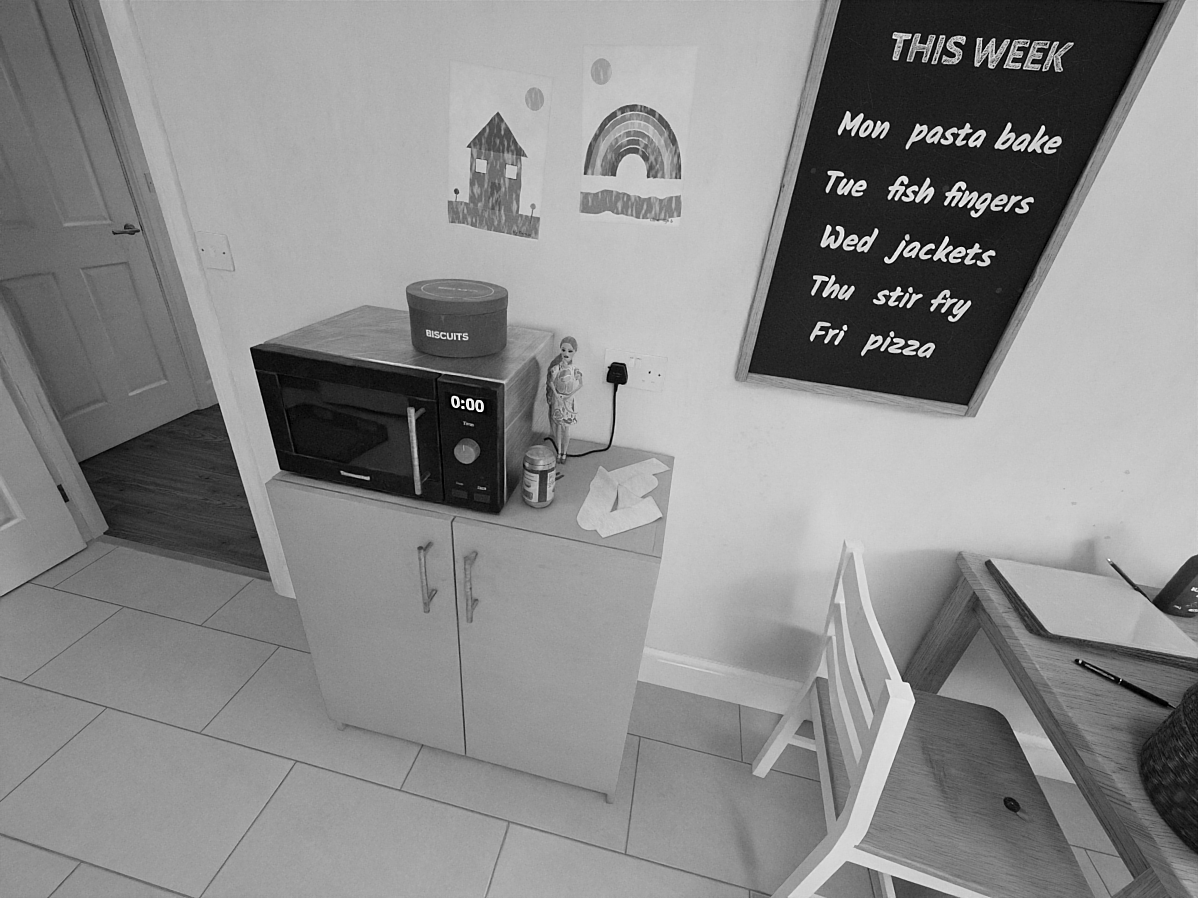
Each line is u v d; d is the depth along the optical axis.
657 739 1.490
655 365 1.158
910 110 0.854
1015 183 0.871
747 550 1.354
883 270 0.972
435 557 1.002
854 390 1.080
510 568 0.975
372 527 0.998
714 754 1.467
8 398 1.630
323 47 1.001
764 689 1.561
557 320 1.164
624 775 1.393
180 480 2.366
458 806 1.291
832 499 1.235
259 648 1.634
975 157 0.866
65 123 2.133
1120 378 0.992
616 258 1.075
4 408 1.625
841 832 0.900
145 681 1.504
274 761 1.344
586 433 1.286
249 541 2.056
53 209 2.142
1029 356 1.005
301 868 1.153
